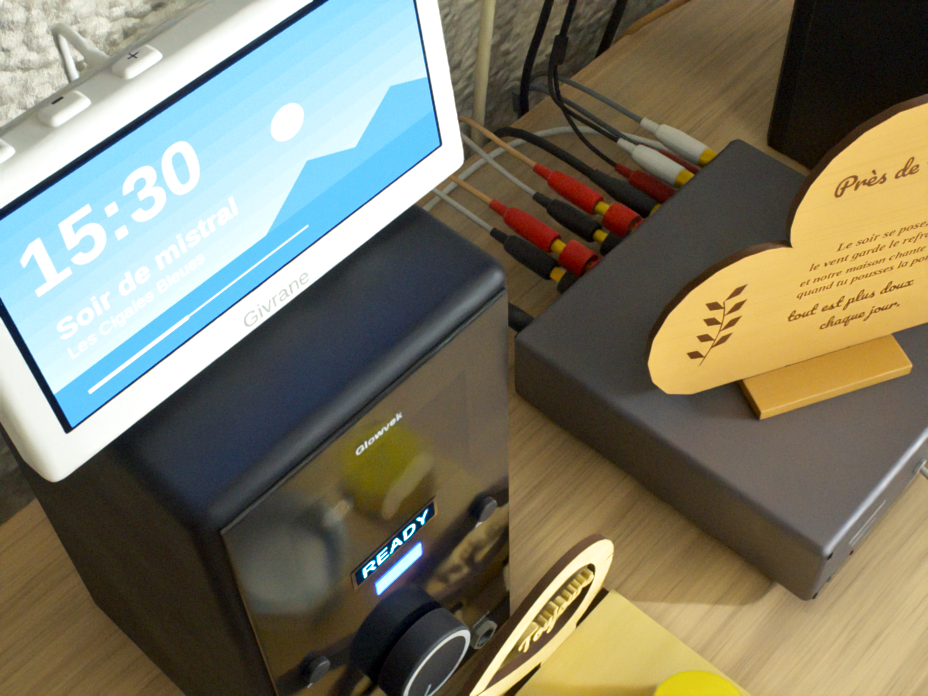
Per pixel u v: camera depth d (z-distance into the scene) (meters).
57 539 0.590
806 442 0.553
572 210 0.669
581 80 0.755
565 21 0.698
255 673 0.407
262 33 0.316
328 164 0.351
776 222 0.625
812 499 0.537
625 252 0.617
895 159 0.483
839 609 0.560
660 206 0.636
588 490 0.597
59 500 0.456
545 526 0.587
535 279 0.670
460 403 0.402
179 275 0.330
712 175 0.644
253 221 0.341
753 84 0.749
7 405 0.313
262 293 0.357
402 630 0.469
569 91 0.750
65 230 0.299
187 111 0.309
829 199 0.488
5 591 0.575
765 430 0.557
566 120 0.736
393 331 0.367
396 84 0.357
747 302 0.523
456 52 0.714
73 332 0.314
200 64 0.307
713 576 0.571
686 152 0.668
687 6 0.790
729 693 0.514
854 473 0.544
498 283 0.382
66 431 0.327
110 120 0.296
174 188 0.317
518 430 0.617
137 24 0.536
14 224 0.288
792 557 0.539
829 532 0.528
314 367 0.361
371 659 0.462
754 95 0.743
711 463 0.548
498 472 0.455
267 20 0.315
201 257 0.333
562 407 0.598
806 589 0.548
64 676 0.552
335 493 0.373
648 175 0.681
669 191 0.673
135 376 0.335
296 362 0.362
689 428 0.559
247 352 0.365
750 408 0.564
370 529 0.403
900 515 0.585
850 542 0.547
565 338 0.588
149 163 0.308
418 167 0.381
